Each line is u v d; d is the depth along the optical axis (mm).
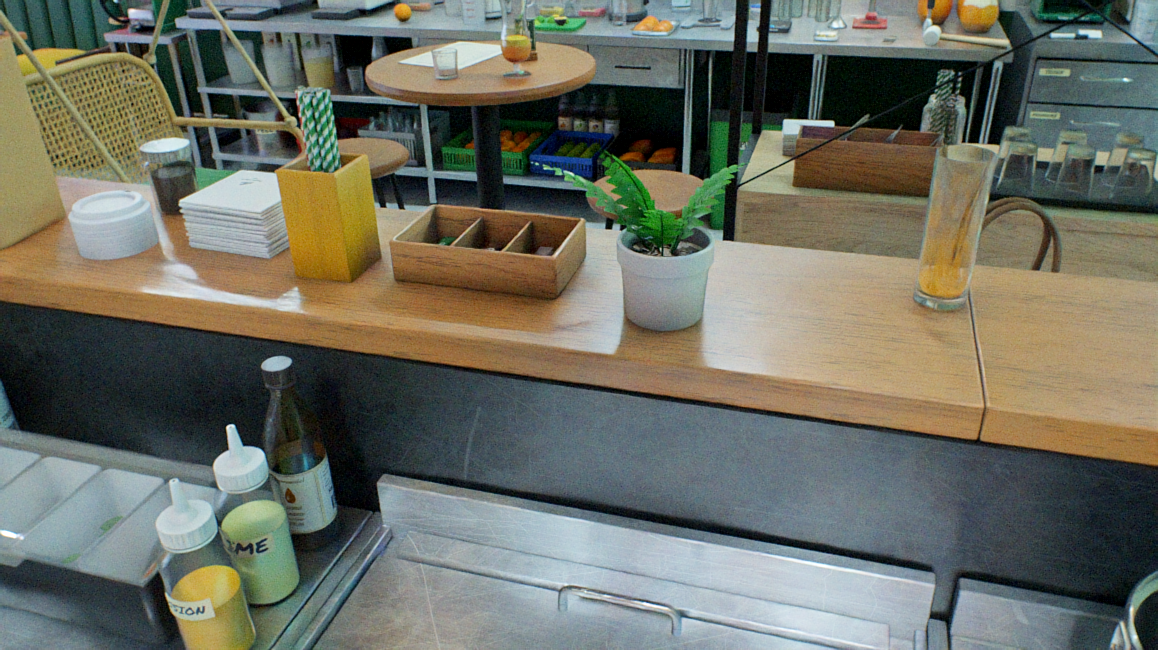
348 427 1037
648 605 909
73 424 1177
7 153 1147
